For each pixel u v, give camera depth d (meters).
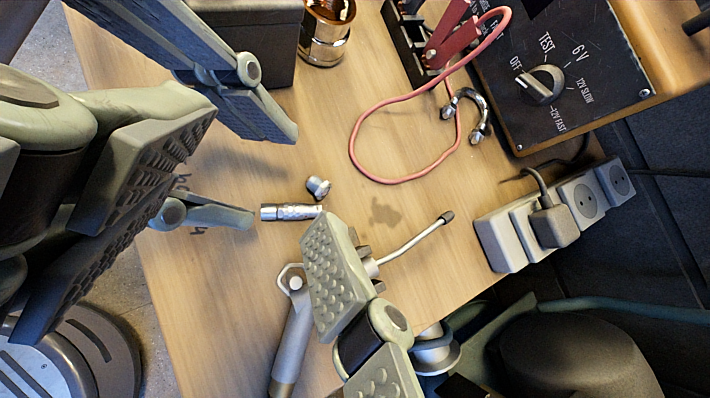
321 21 0.207
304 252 0.094
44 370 0.490
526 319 0.415
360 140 0.254
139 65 0.198
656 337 0.436
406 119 0.281
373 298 0.070
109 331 0.637
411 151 0.273
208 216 0.120
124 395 0.607
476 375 0.402
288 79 0.227
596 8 0.210
